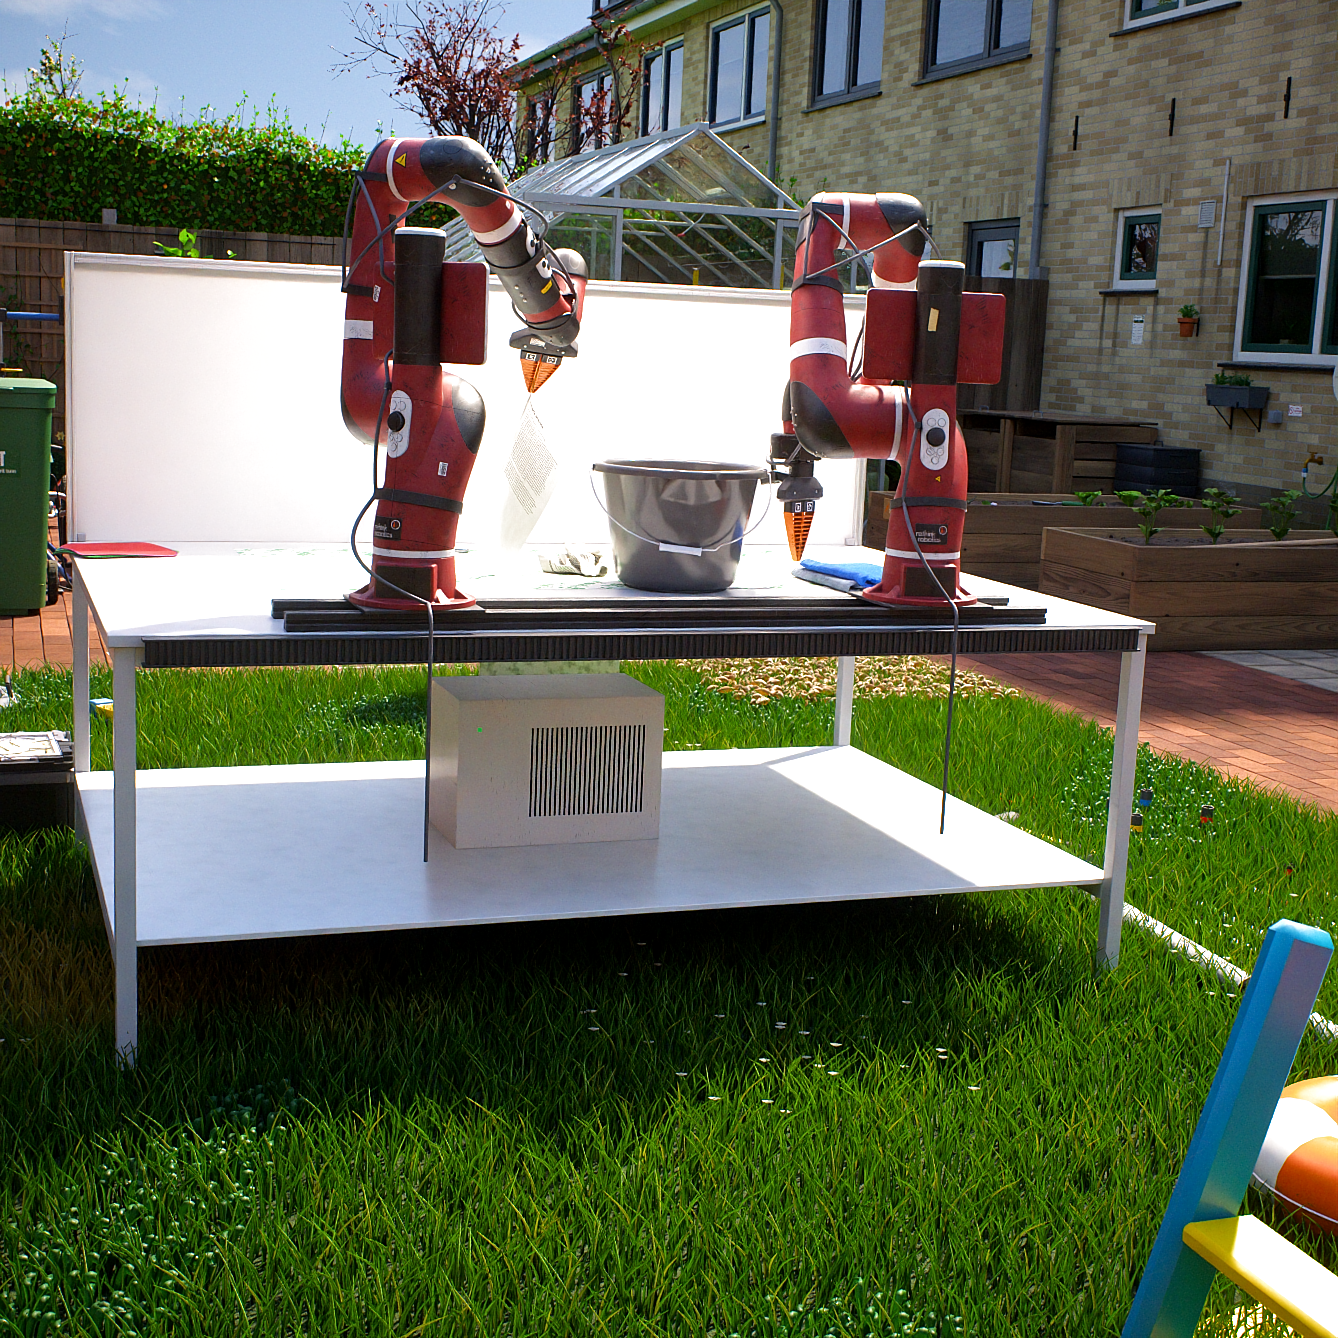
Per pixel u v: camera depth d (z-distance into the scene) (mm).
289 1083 2963
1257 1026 1745
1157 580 8100
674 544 3676
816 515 4741
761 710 6012
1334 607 8423
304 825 3831
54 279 12821
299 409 4261
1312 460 12109
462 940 3755
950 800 4292
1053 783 5293
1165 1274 1762
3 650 6957
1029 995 3465
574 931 3805
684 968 3719
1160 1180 2752
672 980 3685
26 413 7584
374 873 3516
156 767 5119
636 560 3714
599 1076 3061
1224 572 8203
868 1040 3367
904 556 3453
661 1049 3179
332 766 4354
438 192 3132
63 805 4307
